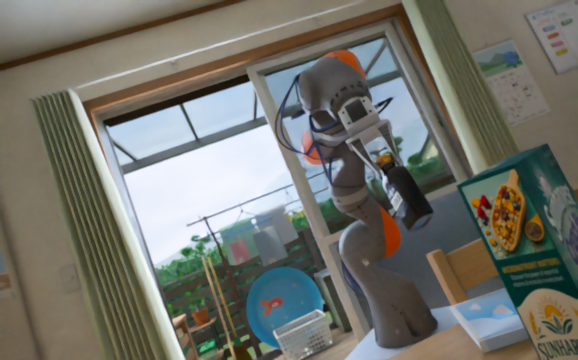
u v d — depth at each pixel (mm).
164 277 5784
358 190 1237
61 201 1768
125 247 1758
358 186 1232
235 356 3527
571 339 309
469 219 2181
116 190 1864
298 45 2247
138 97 2084
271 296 3858
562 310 310
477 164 2100
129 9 1993
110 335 1697
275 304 3828
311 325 3179
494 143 2108
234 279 3830
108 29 2074
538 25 2455
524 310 331
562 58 2422
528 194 313
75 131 1870
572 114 2353
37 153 1940
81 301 1821
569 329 309
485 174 334
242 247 3604
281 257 3344
